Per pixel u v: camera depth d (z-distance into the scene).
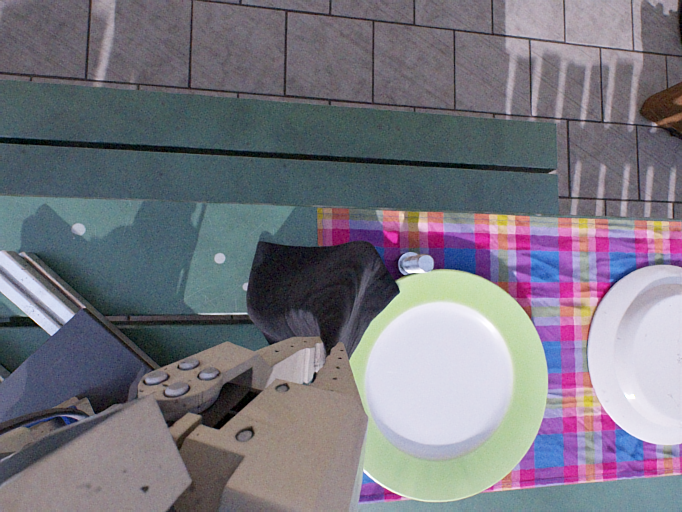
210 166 0.599
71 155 0.567
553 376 0.357
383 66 1.111
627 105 1.239
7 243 0.291
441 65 1.141
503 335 0.332
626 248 0.378
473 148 0.673
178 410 0.072
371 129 0.645
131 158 0.580
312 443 0.065
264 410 0.075
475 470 0.317
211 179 0.598
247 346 0.315
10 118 0.557
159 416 0.051
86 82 0.977
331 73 1.085
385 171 0.645
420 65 1.130
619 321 0.358
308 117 0.629
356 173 0.636
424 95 1.126
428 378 0.328
